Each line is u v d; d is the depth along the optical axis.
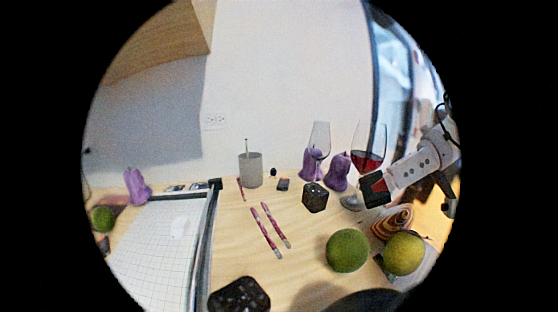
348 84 0.446
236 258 0.171
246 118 0.406
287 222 0.253
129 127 0.274
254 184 0.380
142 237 0.146
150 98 0.273
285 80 0.385
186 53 0.237
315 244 0.195
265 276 0.144
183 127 0.354
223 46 0.283
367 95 0.494
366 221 0.226
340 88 0.445
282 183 0.385
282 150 0.487
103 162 0.253
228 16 0.230
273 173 0.434
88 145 0.183
